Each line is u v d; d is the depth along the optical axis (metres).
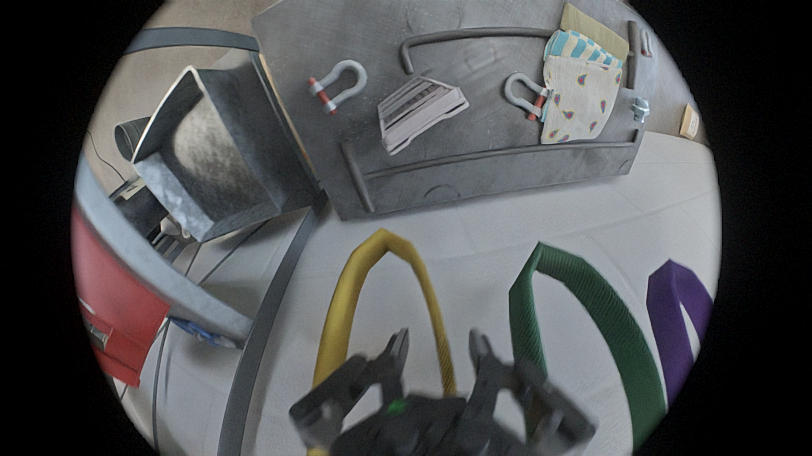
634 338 0.066
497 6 0.131
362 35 0.170
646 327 0.109
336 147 0.285
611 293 0.093
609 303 0.094
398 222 0.403
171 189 0.354
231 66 0.220
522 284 0.127
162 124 0.216
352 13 0.148
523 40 0.158
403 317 0.242
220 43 0.140
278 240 0.472
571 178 0.317
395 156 0.301
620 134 0.222
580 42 0.120
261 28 0.140
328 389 0.072
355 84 0.217
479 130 0.265
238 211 0.485
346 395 0.077
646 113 0.144
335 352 0.143
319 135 0.268
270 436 0.134
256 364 0.180
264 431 0.138
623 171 0.283
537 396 0.054
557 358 0.147
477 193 0.355
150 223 0.323
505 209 0.354
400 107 0.174
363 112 0.247
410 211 0.424
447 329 0.216
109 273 0.059
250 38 0.197
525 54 0.173
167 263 0.109
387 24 0.161
